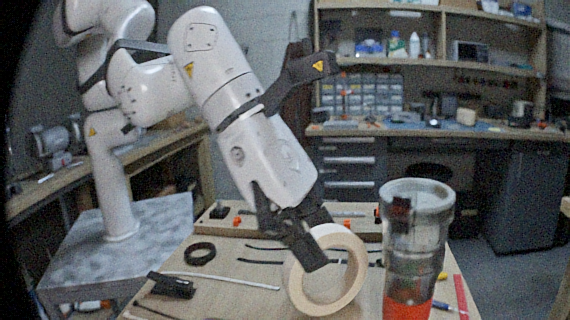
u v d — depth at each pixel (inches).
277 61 93.41
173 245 25.37
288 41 91.52
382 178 72.83
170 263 18.43
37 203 29.02
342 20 88.91
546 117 87.97
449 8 75.93
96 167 22.77
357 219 23.63
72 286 17.07
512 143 69.35
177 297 15.18
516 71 79.04
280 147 12.78
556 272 66.48
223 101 11.65
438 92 91.88
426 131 67.26
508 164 71.91
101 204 23.85
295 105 94.90
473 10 75.39
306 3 87.90
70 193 54.98
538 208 72.62
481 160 91.26
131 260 22.18
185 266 18.30
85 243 23.48
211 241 21.65
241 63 12.27
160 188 86.14
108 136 22.92
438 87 92.72
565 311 25.88
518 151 68.87
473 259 78.79
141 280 20.51
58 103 49.12
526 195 71.83
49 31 41.21
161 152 70.40
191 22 11.15
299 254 12.61
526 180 70.74
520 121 69.47
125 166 54.98
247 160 11.54
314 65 11.16
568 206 25.86
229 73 11.79
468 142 67.89
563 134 66.38
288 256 13.78
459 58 81.82
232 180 105.16
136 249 23.98
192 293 15.53
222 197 107.19
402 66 91.75
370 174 72.73
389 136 71.25
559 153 68.05
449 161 98.98
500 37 86.38
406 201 9.28
